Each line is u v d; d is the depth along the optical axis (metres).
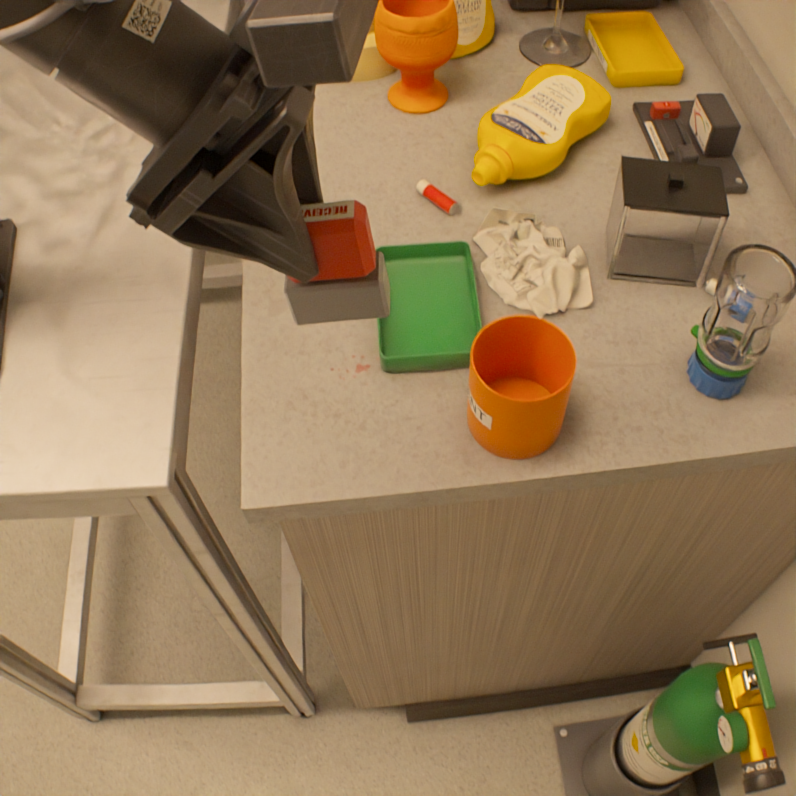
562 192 0.850
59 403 0.688
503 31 1.013
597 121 0.869
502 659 1.156
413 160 0.879
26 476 0.650
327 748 1.396
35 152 0.870
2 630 1.509
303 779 1.367
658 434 0.693
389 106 0.930
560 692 1.347
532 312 0.765
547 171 0.841
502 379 0.720
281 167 0.327
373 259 0.418
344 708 1.435
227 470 1.698
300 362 0.739
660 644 1.207
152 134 0.327
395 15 0.814
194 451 1.723
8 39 0.270
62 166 0.854
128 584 1.564
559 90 0.859
